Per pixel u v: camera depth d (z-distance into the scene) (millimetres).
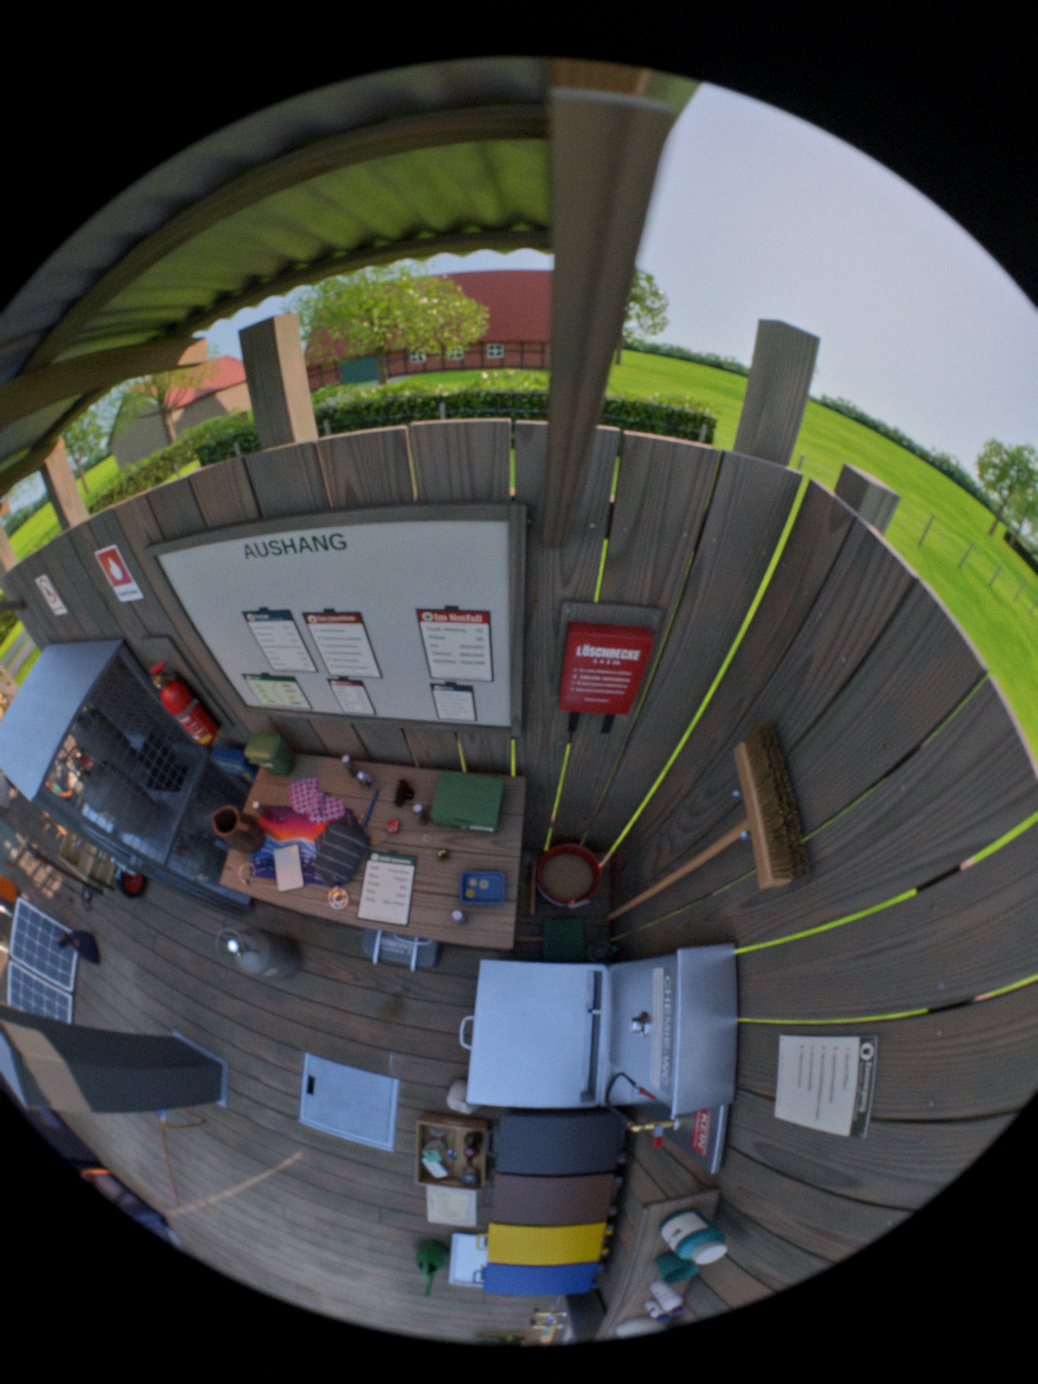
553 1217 479
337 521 645
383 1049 1325
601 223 76
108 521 595
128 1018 1026
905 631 339
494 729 1129
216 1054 1101
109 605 825
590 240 87
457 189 181
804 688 575
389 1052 1319
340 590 788
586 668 871
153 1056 723
